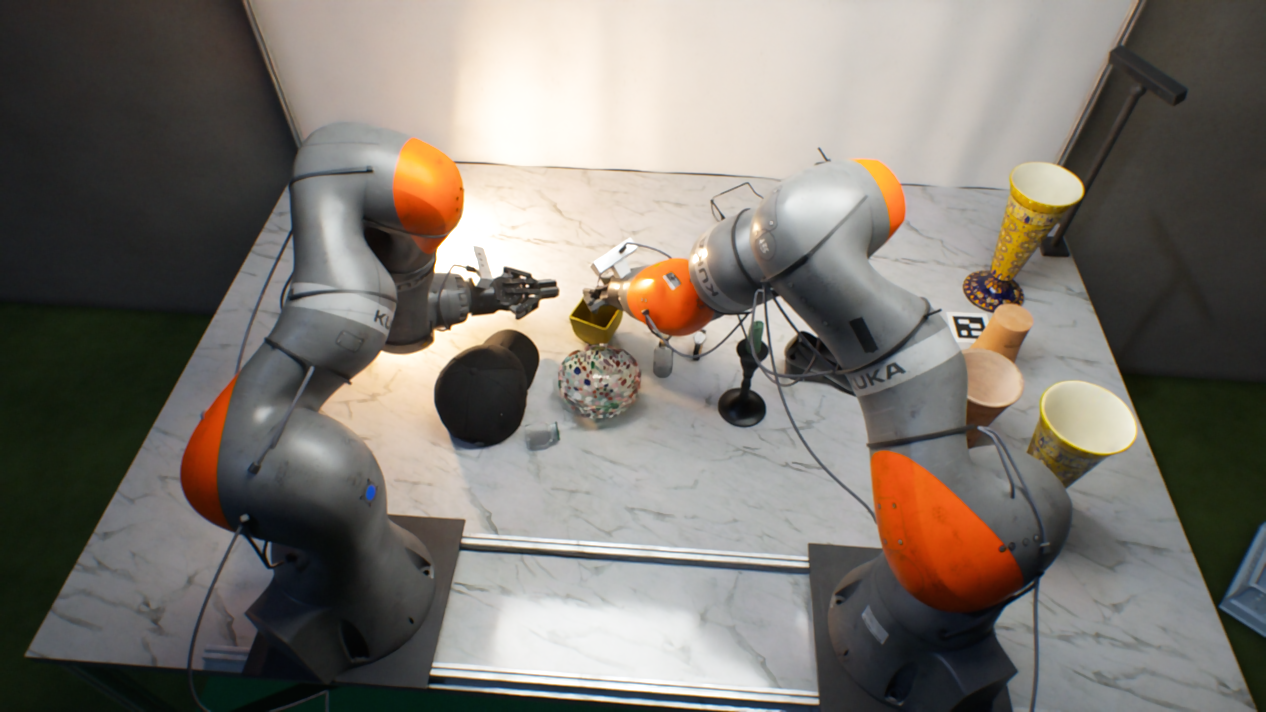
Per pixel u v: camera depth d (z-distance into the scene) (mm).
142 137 2228
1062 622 1305
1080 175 2078
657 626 1297
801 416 1566
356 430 1540
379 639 1215
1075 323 1728
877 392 959
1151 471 1490
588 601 1324
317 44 1856
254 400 987
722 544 1391
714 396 1597
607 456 1505
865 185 956
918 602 1082
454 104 1954
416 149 1081
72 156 2300
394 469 1484
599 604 1320
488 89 1914
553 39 1804
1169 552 1385
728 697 1208
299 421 989
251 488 943
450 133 2018
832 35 1744
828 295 935
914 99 1848
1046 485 938
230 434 967
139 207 2431
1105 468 1494
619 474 1480
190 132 2202
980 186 2023
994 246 1884
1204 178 2055
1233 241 2200
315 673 1177
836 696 1203
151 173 2325
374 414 1564
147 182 2352
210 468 961
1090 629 1298
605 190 2010
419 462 1494
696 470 1486
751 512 1431
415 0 1756
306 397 1045
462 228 1915
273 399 997
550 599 1325
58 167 2336
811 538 1399
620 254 1448
